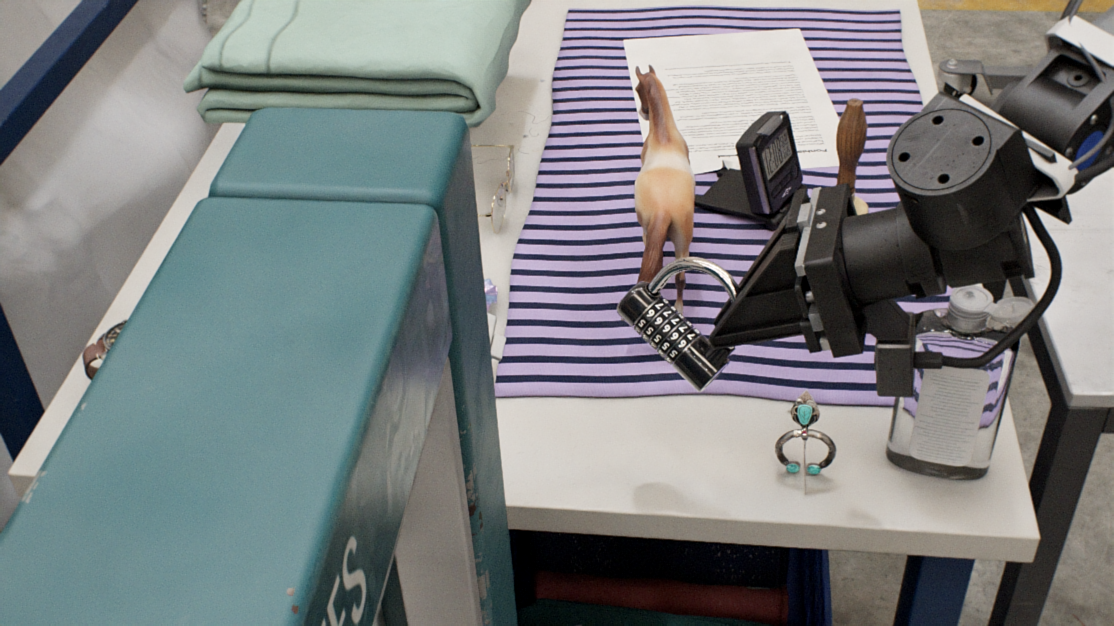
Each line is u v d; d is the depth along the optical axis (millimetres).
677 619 1465
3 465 1806
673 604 1589
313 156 525
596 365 1048
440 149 526
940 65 3027
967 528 902
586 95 1393
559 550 1565
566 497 941
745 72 1420
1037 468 1083
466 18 1207
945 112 705
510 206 1240
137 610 347
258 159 525
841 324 770
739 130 1325
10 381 1406
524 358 1058
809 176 1254
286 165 520
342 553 381
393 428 438
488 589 663
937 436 912
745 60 1442
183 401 411
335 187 507
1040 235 776
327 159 523
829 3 1553
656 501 934
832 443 923
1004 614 1179
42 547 366
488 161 1305
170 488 382
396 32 1190
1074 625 1903
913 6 1537
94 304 1834
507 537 718
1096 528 2046
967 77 3041
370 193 505
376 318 441
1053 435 1041
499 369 1049
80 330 1830
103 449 396
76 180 1803
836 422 990
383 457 426
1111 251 1135
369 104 1189
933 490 931
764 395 1012
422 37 1181
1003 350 802
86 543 366
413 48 1171
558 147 1312
